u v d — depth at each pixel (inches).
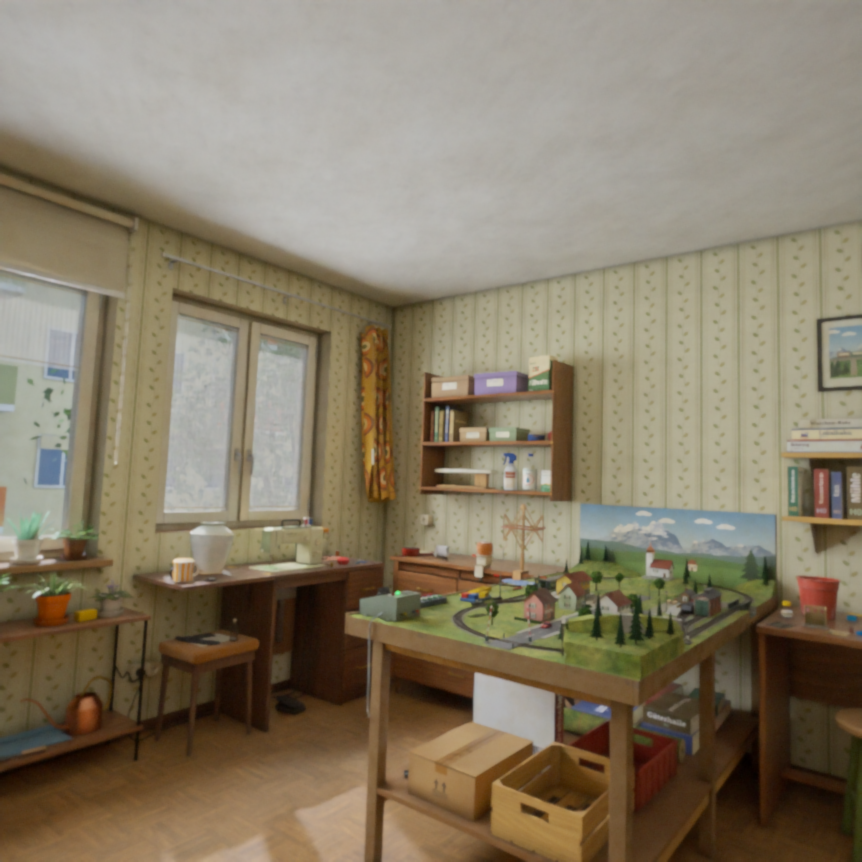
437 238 128.17
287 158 97.97
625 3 64.12
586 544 138.71
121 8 67.34
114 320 119.36
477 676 95.89
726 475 122.71
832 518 105.40
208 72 77.60
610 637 65.78
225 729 123.14
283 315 150.03
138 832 87.11
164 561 125.22
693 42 69.37
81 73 78.69
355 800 97.85
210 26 69.58
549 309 149.86
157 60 75.67
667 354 131.82
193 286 131.68
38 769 104.17
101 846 83.58
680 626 71.07
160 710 115.97
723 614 93.04
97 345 120.75
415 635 76.50
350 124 87.91
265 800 96.88
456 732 88.11
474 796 74.94
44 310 113.49
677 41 69.30
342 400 164.54
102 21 69.40
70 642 111.21
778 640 104.76
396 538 172.43
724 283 126.15
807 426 108.86
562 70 74.84
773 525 116.81
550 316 149.52
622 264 139.31
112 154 98.69
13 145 97.01
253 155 97.43
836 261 114.63
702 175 98.62
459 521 160.19
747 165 95.11
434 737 122.91
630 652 61.52
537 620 84.07
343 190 108.22
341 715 132.53
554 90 78.69
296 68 76.23
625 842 62.22
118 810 92.54
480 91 79.43
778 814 98.21
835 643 89.94
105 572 116.22
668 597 105.56
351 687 141.27
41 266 108.35
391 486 165.55
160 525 129.76
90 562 110.43
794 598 113.90
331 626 141.67
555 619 85.79
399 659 145.68
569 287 147.15
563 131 87.74
